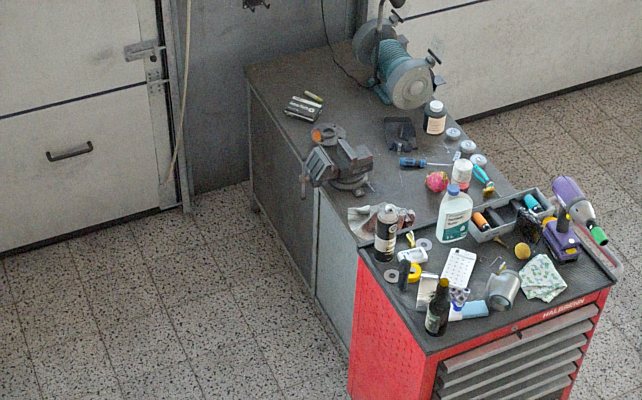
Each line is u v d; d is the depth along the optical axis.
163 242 4.365
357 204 3.368
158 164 4.271
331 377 3.851
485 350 2.854
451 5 4.422
